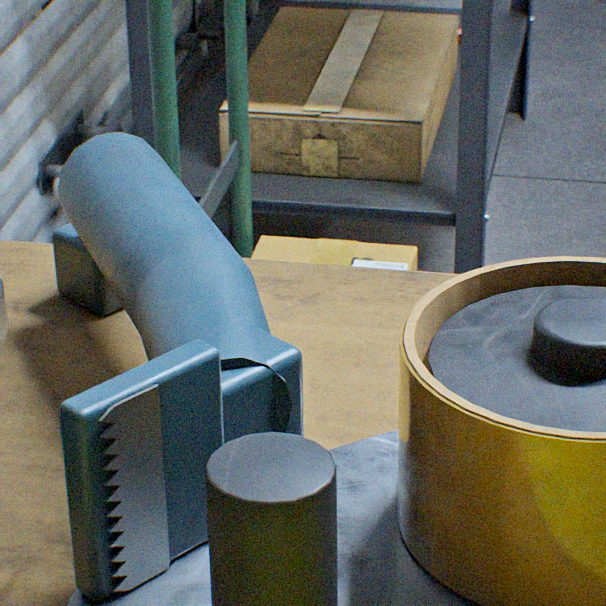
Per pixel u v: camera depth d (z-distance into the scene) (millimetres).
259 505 340
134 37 2220
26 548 435
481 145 2202
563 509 368
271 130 2341
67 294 545
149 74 2241
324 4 2971
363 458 442
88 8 2591
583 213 2667
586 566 374
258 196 2311
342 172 2351
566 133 2935
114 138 521
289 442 357
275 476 346
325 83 2411
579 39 3323
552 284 432
